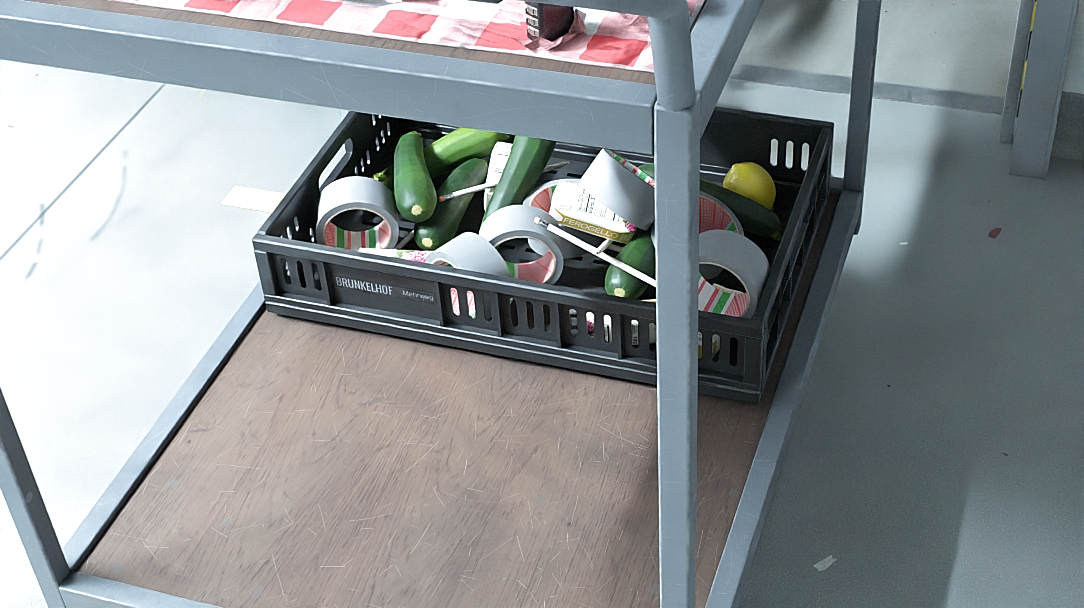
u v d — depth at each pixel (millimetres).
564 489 1667
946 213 2335
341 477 1697
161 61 1094
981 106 2542
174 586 1594
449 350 1844
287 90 1074
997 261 2244
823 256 1927
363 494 1676
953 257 2256
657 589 1558
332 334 1877
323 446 1735
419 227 1939
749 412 1740
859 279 2230
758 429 1719
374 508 1660
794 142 1972
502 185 1955
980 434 1987
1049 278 2210
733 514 1627
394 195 2064
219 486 1697
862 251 2278
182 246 2373
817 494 1925
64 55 1121
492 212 1945
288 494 1682
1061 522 1870
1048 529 1863
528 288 1737
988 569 1822
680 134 992
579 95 999
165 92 2708
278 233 1869
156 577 1604
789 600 1803
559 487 1669
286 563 1609
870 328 2150
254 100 2674
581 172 2081
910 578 1818
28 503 1516
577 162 2099
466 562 1597
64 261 2360
